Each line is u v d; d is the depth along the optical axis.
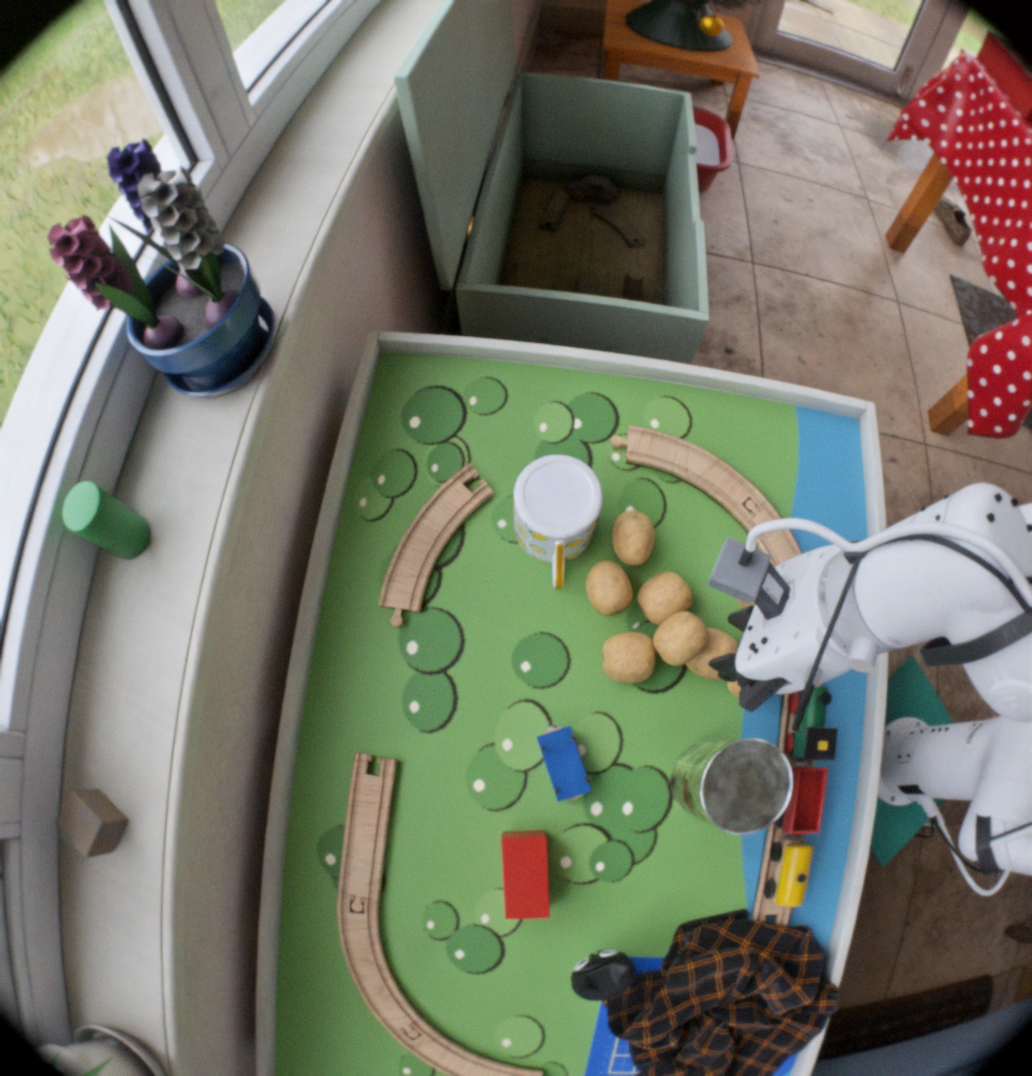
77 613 0.430
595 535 0.637
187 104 0.421
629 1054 0.475
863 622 0.342
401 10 0.716
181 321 0.443
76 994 0.337
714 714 0.584
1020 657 0.256
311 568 0.607
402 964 0.512
